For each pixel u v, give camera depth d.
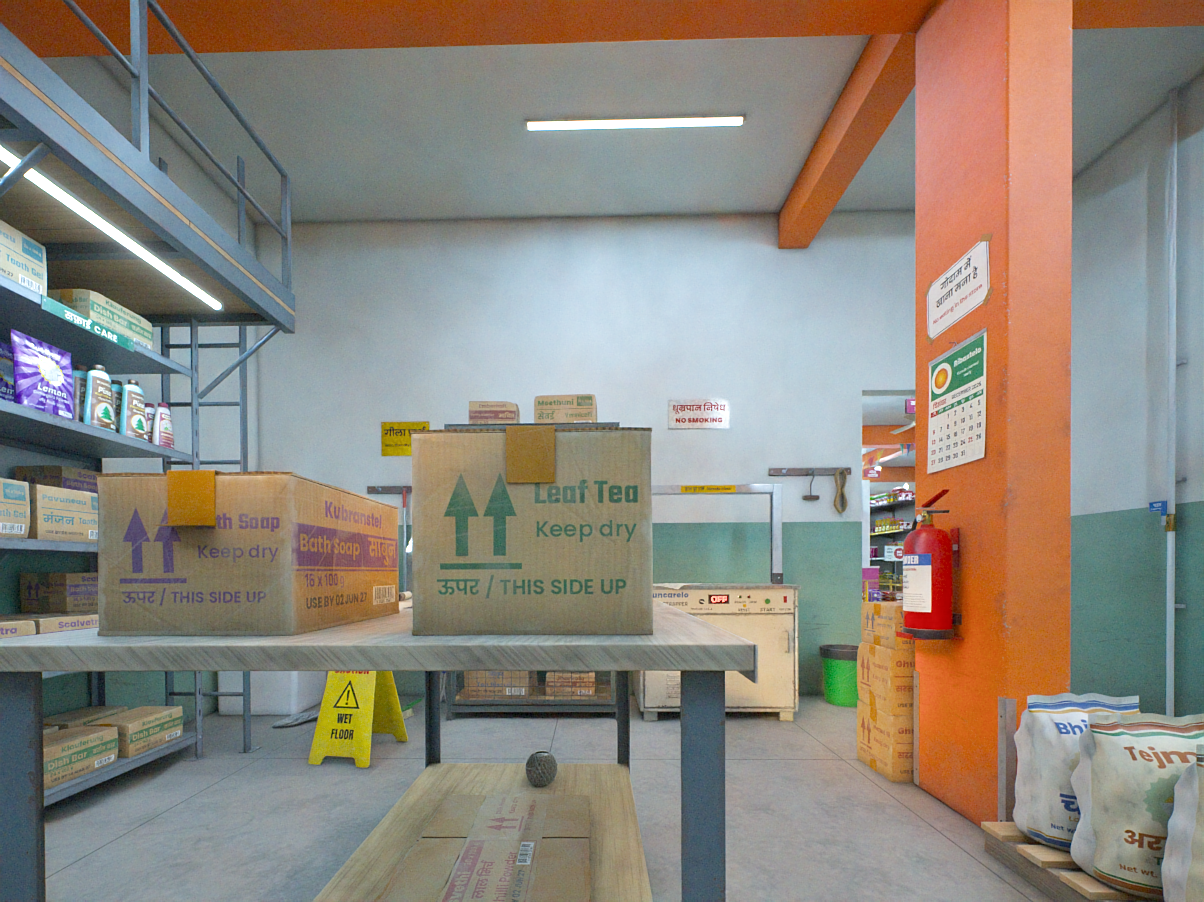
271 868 1.475
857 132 2.550
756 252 3.473
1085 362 3.100
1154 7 1.908
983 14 1.650
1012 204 1.559
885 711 2.086
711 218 3.477
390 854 1.155
